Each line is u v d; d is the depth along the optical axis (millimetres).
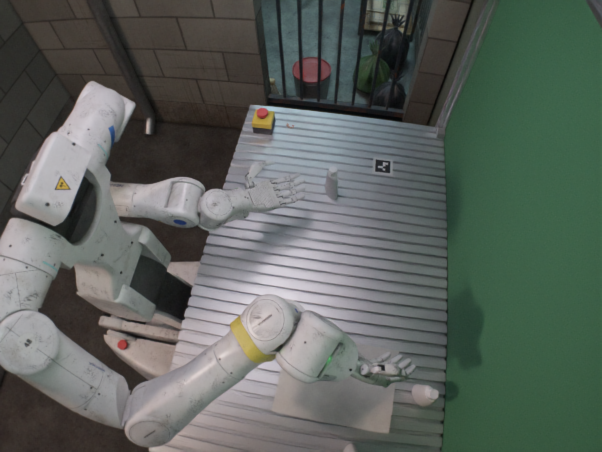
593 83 443
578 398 393
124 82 2078
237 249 1080
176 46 1794
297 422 850
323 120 1299
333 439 830
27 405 1536
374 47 2249
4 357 424
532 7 635
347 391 883
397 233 1087
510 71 737
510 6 745
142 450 1471
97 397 531
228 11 1576
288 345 553
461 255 933
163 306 1001
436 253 1056
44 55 1929
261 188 916
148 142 2288
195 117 2287
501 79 785
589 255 427
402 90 2212
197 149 2253
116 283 756
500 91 787
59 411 1533
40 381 467
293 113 1317
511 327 609
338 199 1144
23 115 1874
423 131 1285
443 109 1196
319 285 1015
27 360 445
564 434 400
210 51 1800
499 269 697
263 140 1257
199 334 963
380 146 1253
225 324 966
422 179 1178
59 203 475
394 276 1024
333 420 851
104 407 536
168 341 1354
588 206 441
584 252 438
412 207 1142
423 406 872
